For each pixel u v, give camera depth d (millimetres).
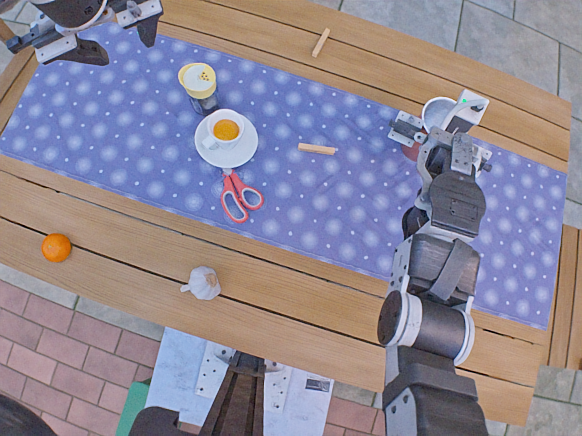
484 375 655
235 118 630
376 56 750
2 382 1187
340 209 675
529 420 1330
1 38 910
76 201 636
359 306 644
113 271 618
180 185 658
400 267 370
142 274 621
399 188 694
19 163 639
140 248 630
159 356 833
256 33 736
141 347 1267
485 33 1682
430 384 272
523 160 733
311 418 835
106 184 646
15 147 644
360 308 643
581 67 1710
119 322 1278
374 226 675
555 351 943
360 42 754
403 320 324
